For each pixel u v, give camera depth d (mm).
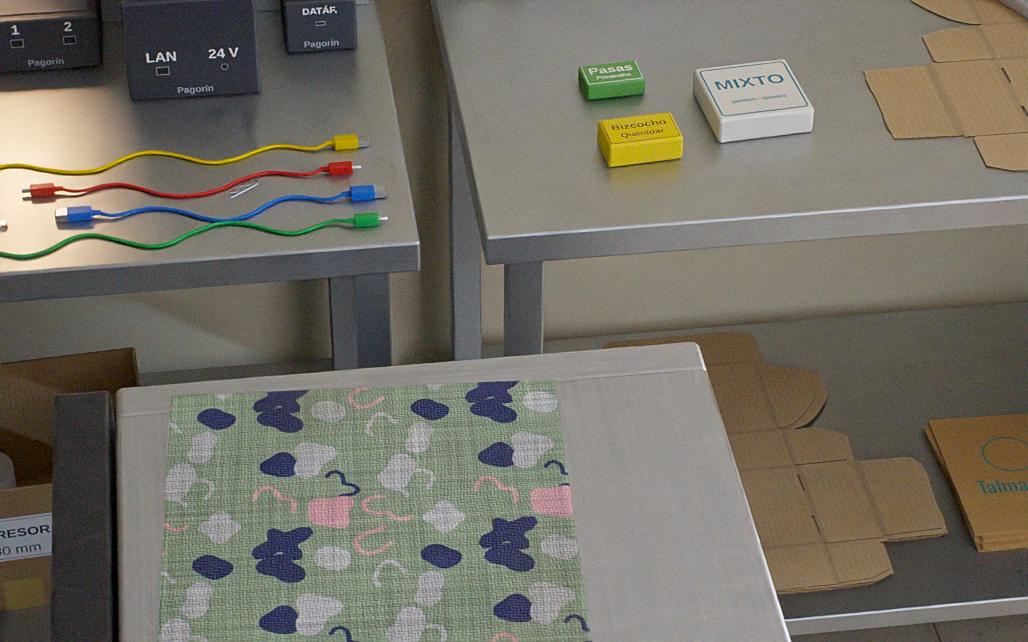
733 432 3417
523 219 2675
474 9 3016
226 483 1218
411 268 2663
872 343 3583
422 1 3274
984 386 3508
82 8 2876
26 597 3146
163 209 2684
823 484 3333
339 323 3470
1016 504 3288
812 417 3445
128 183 2726
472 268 3441
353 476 1222
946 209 2709
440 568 1171
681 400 1270
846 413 3461
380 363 2789
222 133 2803
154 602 1155
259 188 2719
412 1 3272
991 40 2959
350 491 1213
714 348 3561
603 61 2924
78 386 3271
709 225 2680
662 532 1193
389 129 2811
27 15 2868
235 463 1229
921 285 3683
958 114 2834
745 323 3684
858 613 3155
